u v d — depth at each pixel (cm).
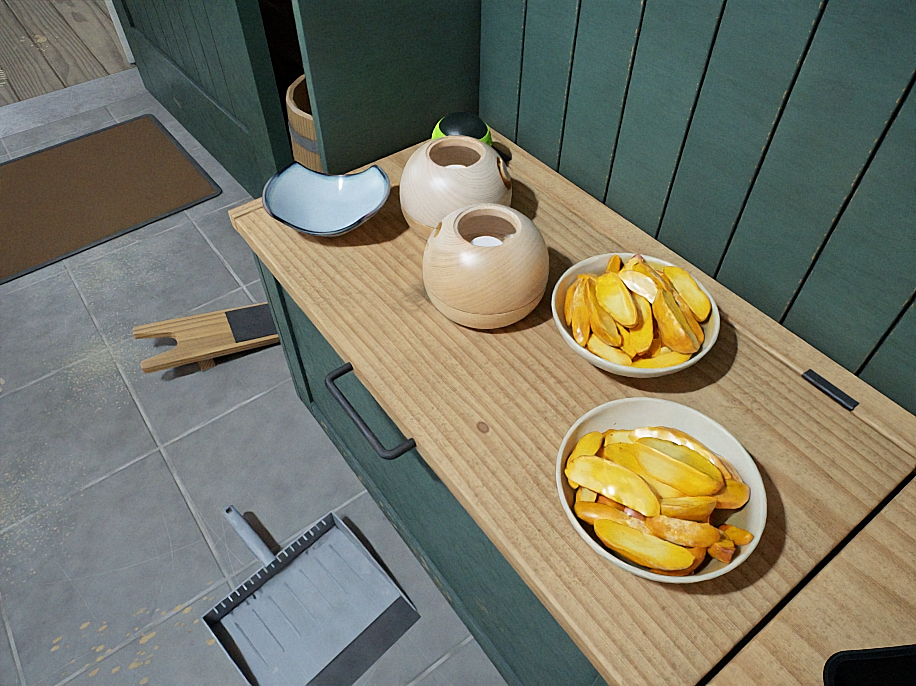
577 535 60.9
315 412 121.4
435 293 74.8
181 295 148.1
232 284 150.2
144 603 102.8
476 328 78.1
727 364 74.0
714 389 71.7
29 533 110.8
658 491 56.8
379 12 87.1
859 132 60.7
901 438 67.3
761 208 72.9
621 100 82.3
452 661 96.6
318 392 113.5
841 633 54.9
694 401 70.7
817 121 63.4
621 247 88.0
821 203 66.9
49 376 133.1
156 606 102.5
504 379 73.0
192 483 116.6
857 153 61.7
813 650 54.0
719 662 56.3
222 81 147.2
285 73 175.6
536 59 91.5
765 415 69.4
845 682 50.8
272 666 96.1
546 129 96.6
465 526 76.9
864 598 56.7
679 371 73.5
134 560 107.4
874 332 68.7
